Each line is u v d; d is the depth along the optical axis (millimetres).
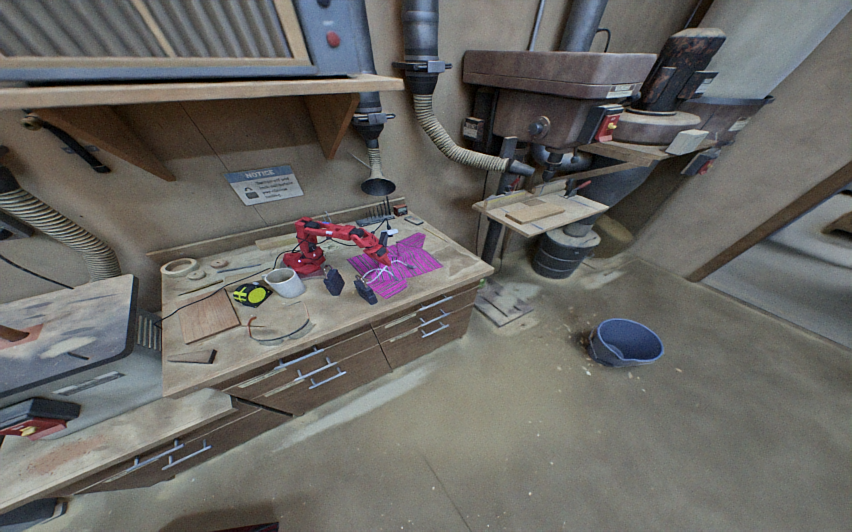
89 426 757
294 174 952
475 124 1035
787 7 961
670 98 1081
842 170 1296
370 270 905
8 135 593
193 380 629
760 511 1044
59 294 743
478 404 1341
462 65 961
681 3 1236
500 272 2135
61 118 392
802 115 1311
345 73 464
